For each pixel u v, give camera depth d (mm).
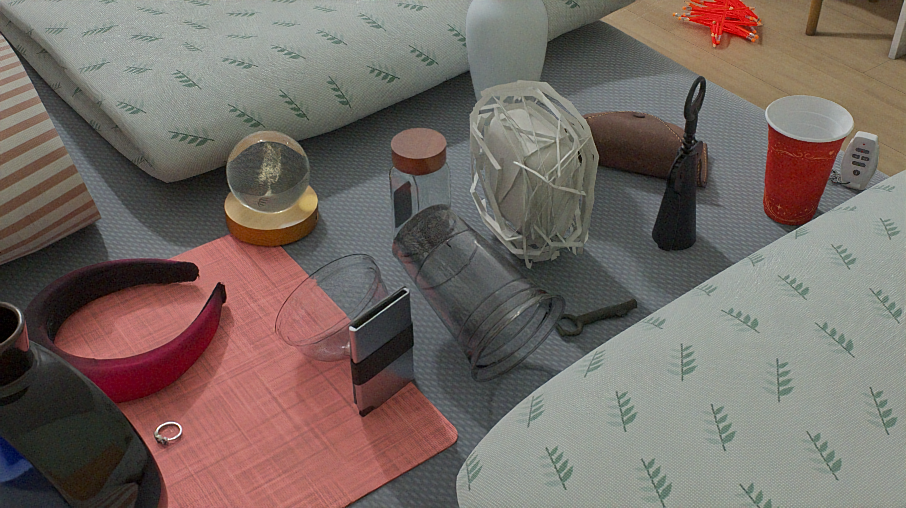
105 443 623
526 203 929
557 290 958
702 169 1095
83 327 923
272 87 1071
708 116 1180
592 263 987
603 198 1066
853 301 718
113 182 1096
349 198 1070
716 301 744
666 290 956
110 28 1149
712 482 614
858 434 629
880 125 2065
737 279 768
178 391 862
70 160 931
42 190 921
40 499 622
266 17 1169
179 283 967
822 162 972
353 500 776
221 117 1038
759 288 745
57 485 604
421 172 931
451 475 795
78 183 935
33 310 879
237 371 879
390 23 1157
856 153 1046
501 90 956
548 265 985
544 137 911
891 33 2358
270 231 994
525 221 928
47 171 922
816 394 653
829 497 596
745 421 643
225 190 1083
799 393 655
